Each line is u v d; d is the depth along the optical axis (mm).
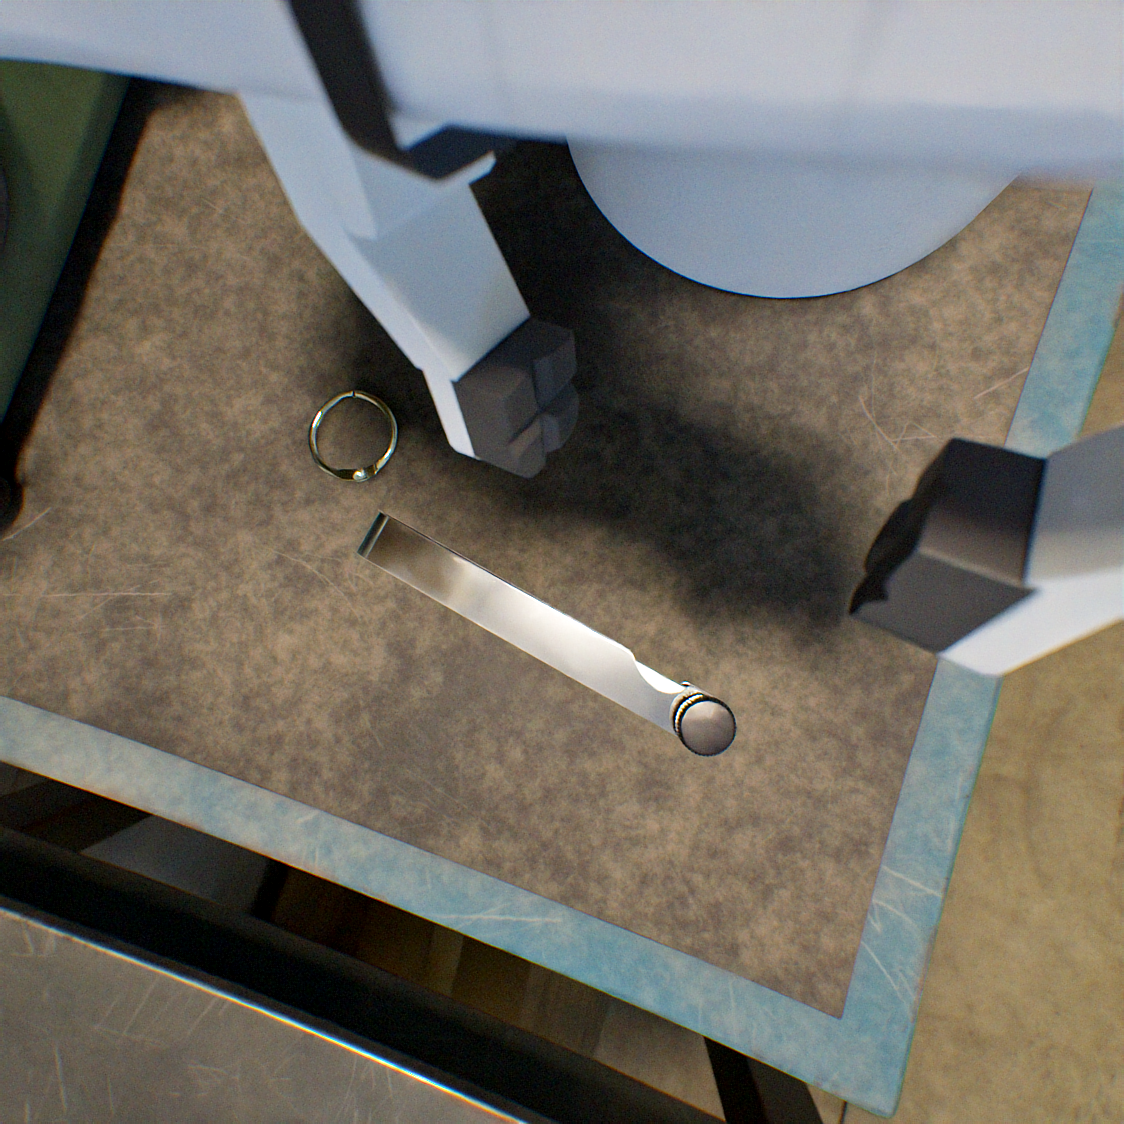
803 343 154
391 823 151
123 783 161
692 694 139
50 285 159
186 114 173
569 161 163
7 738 165
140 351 168
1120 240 155
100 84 156
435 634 155
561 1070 276
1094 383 153
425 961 705
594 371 158
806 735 146
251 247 168
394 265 58
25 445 167
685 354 156
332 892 916
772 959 142
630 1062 1071
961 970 1047
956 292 153
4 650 163
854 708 145
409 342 63
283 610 158
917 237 135
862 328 153
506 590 143
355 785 153
